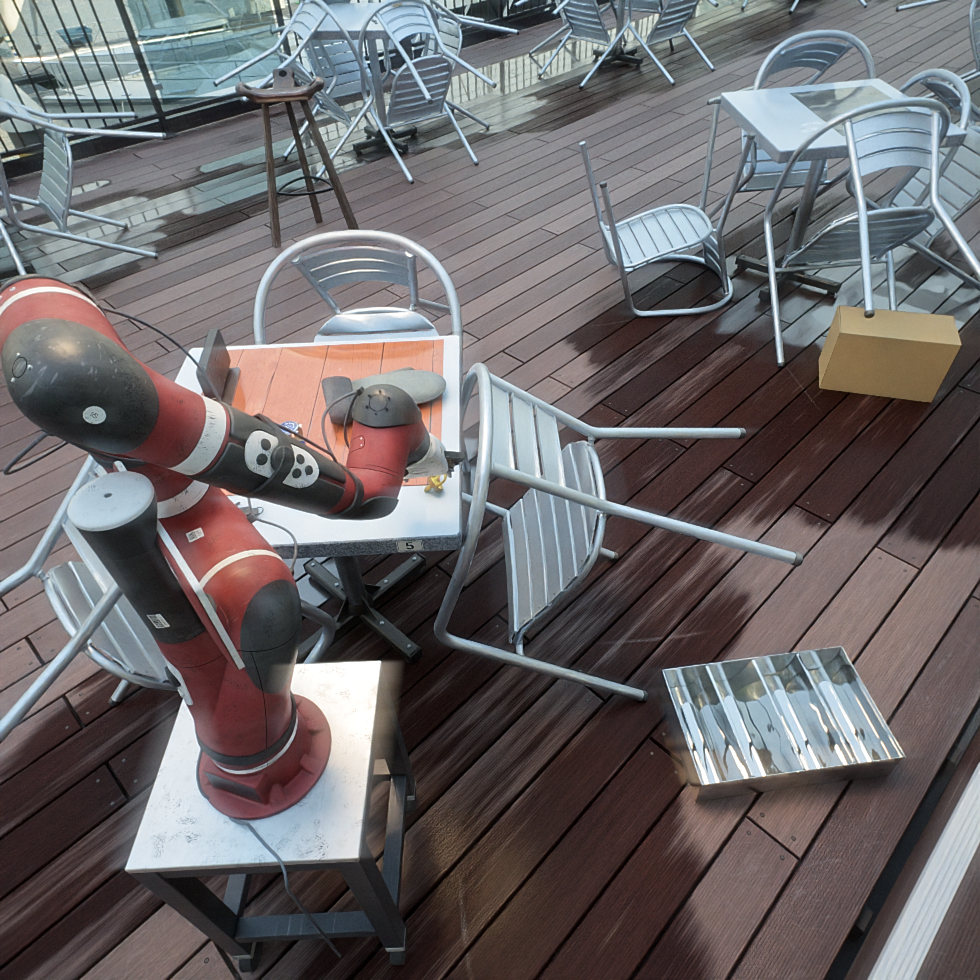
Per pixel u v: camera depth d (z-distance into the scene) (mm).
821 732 1743
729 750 1707
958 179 3018
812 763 1729
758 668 1809
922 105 2415
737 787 1644
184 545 986
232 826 1082
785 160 2631
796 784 1678
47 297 709
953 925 1249
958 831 1351
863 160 2440
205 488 984
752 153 3211
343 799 1103
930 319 2632
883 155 2432
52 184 3557
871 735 1745
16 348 649
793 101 2975
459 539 1340
